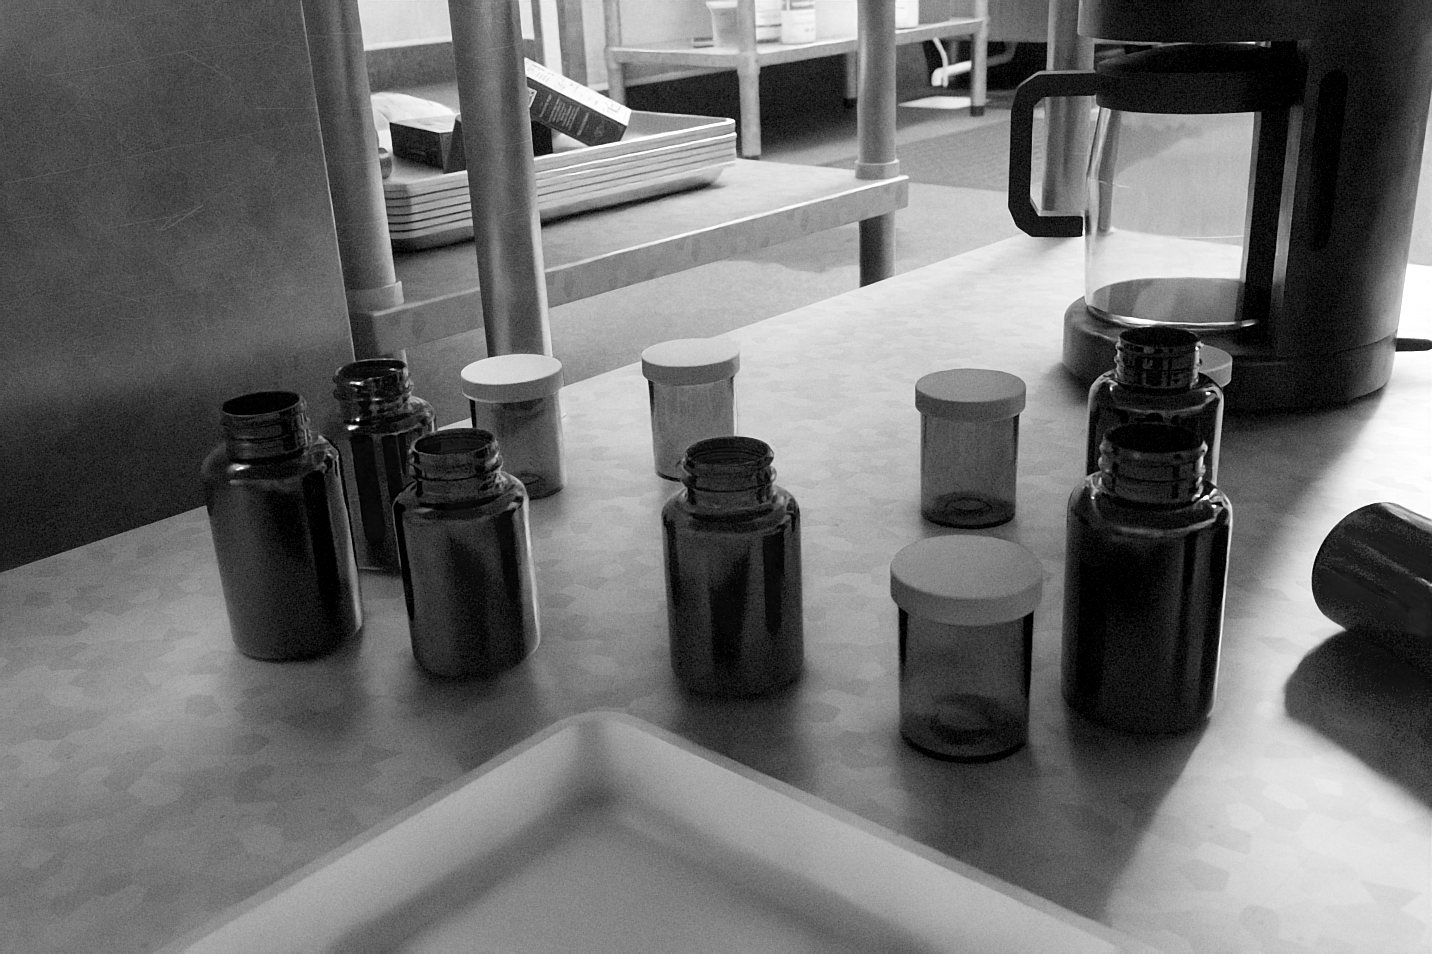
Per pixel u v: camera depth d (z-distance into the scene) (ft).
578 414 3.042
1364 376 2.844
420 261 4.217
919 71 14.579
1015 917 1.363
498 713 1.900
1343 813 1.614
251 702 1.960
